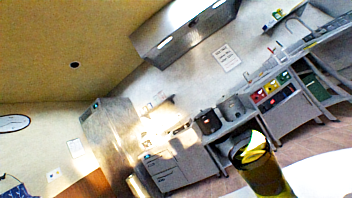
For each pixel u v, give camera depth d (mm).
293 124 1018
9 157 987
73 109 1863
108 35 1289
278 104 1082
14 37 755
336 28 1111
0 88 1000
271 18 1618
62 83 1438
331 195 141
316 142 860
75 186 1232
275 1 1595
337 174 154
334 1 1312
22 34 760
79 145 1601
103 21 1088
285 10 1549
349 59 1327
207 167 1291
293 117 1021
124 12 1141
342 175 152
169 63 2086
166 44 1688
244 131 1731
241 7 1773
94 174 1527
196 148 1340
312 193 148
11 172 957
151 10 1318
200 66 1979
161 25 1351
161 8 1362
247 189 211
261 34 1667
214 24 1761
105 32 1225
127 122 1897
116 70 2027
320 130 930
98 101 1622
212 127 1376
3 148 991
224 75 1857
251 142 170
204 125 1413
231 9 1618
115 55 1677
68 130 1582
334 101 929
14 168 975
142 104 2292
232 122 1319
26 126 1149
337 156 170
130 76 2400
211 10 1476
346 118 916
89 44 1225
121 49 1642
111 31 1265
